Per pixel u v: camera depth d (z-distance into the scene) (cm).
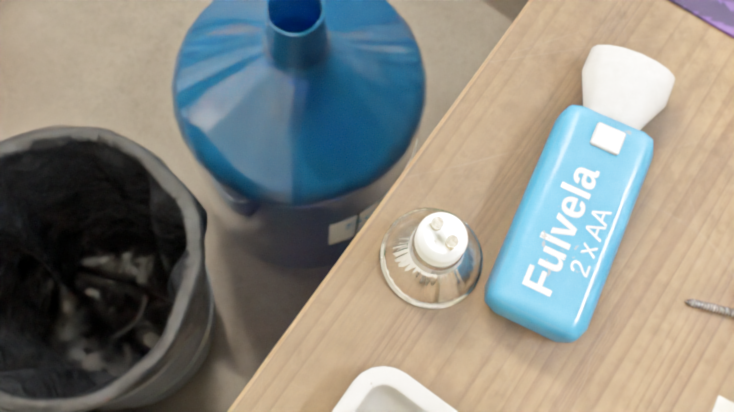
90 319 115.5
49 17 132.5
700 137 45.9
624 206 41.9
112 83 128.7
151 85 128.6
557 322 40.0
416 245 40.0
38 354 100.0
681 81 47.0
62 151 89.0
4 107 127.4
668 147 45.7
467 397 41.4
